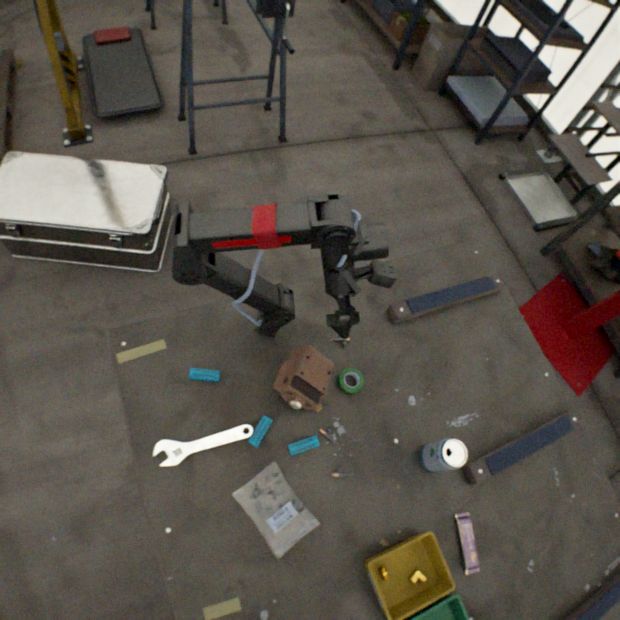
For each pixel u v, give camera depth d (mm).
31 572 1340
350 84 2923
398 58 3022
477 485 880
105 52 2489
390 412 918
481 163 2803
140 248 1777
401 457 878
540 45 2147
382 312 1029
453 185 2638
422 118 2901
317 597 731
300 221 581
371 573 718
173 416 828
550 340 2222
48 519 1434
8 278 1812
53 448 1548
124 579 1402
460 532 816
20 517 1414
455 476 880
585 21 2489
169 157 2301
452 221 2490
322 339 965
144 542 1472
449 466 779
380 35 3350
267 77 2351
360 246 627
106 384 1700
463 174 2711
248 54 2875
